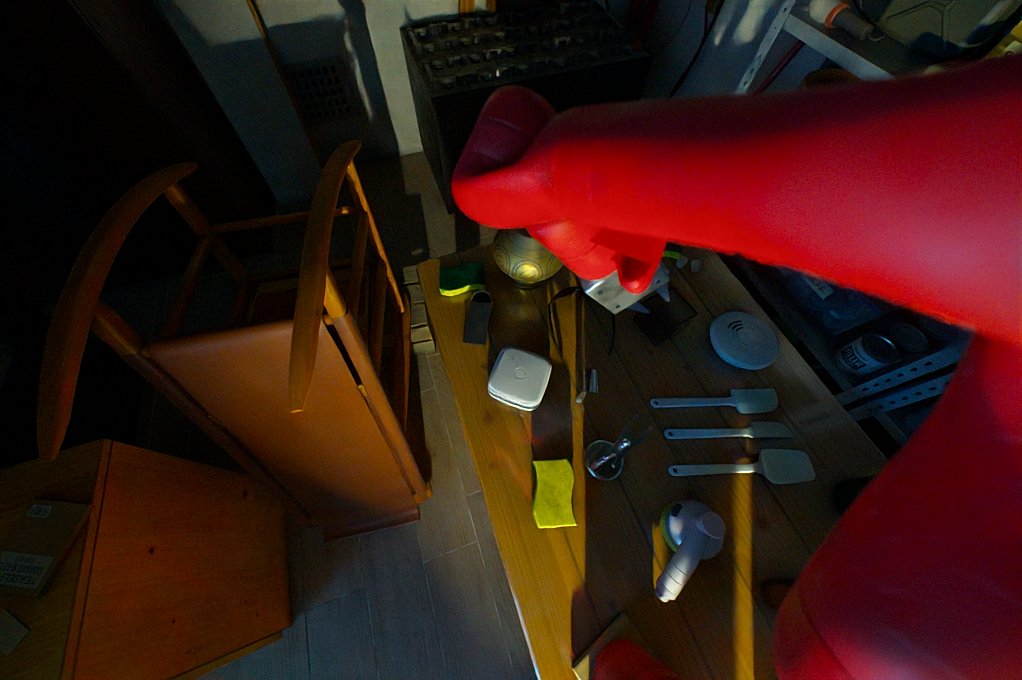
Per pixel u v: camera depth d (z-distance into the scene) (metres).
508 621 1.171
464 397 0.736
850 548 0.172
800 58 1.391
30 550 0.637
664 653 0.543
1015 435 0.141
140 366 0.716
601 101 1.704
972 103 0.094
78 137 1.254
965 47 0.856
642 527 0.623
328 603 1.195
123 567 0.707
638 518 0.630
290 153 1.907
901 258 0.110
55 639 0.588
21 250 1.483
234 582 0.980
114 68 1.138
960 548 0.144
